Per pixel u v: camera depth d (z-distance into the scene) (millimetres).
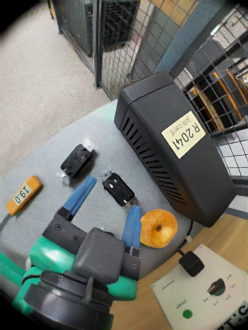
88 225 278
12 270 146
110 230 291
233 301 106
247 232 237
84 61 1028
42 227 248
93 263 56
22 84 950
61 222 77
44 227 249
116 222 295
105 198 292
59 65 1062
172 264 300
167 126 181
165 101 182
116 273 58
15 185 235
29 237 235
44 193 255
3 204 221
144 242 271
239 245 225
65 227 76
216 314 103
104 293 53
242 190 404
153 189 322
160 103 180
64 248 65
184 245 341
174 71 247
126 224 138
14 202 216
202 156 195
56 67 1053
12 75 906
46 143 261
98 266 56
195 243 323
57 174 266
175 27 553
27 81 966
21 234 230
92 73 1058
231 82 866
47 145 261
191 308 134
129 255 90
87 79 1143
